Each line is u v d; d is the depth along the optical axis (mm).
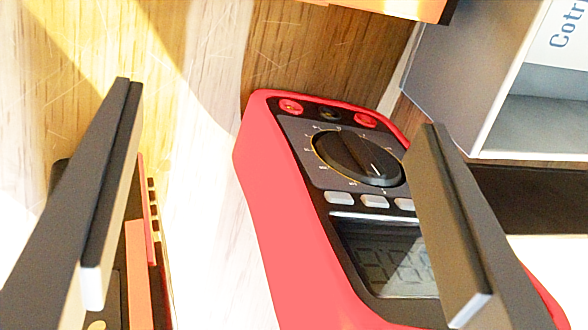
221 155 228
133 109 70
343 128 206
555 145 210
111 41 185
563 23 236
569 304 386
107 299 145
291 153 170
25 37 176
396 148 207
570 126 234
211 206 242
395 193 174
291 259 144
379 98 237
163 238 201
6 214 212
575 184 293
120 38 186
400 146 211
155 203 197
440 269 73
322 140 187
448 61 202
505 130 212
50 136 198
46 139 199
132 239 164
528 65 248
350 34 214
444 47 205
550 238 238
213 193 238
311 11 202
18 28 173
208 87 207
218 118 217
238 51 202
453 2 181
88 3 176
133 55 191
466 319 68
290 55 210
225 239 257
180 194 233
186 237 249
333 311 119
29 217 216
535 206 256
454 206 72
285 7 198
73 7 175
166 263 192
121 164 63
